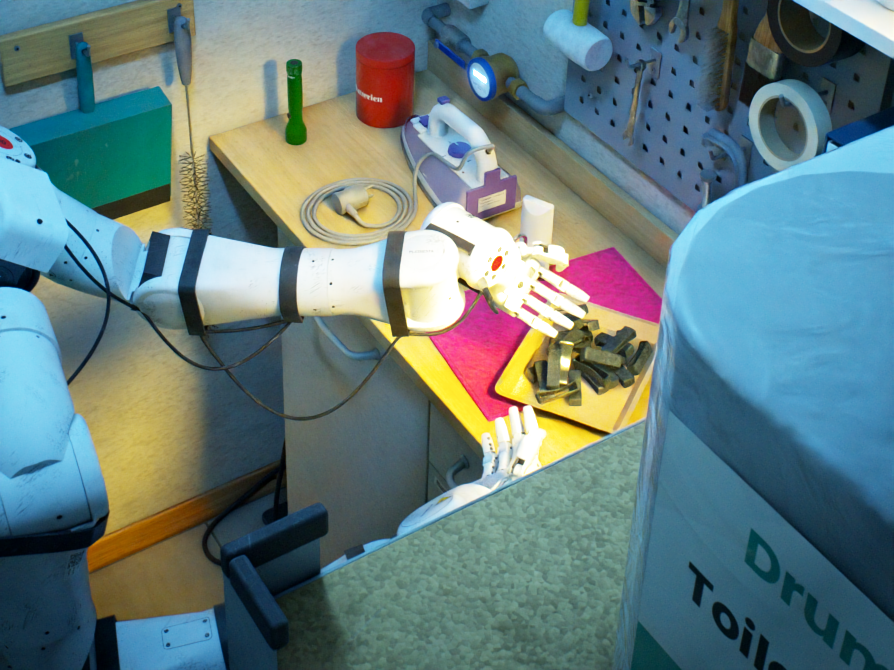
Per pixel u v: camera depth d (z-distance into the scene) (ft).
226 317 5.619
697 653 1.177
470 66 7.782
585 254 7.187
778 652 1.078
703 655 1.169
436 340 6.610
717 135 6.278
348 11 8.155
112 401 8.535
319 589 1.650
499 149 7.957
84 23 7.190
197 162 7.841
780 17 5.609
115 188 7.620
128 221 7.991
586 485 1.790
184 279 5.512
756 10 6.043
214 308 5.574
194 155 7.827
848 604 0.992
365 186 7.615
